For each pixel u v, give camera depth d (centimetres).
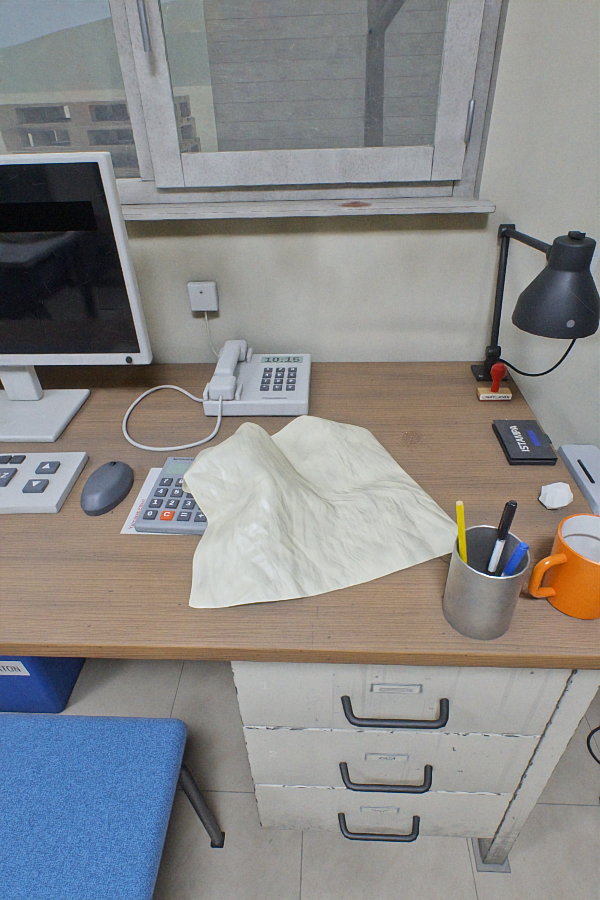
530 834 105.7
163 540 71.0
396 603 61.4
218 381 93.7
